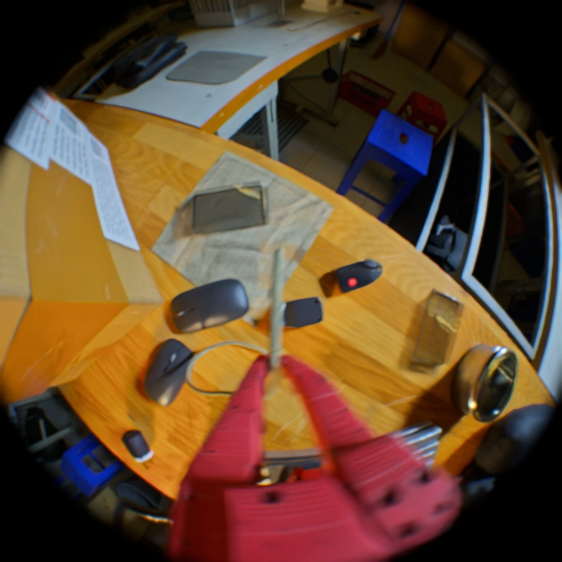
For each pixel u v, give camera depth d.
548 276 0.274
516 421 0.158
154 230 0.283
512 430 0.150
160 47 0.279
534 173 0.456
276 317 0.091
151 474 0.230
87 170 0.202
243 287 0.257
